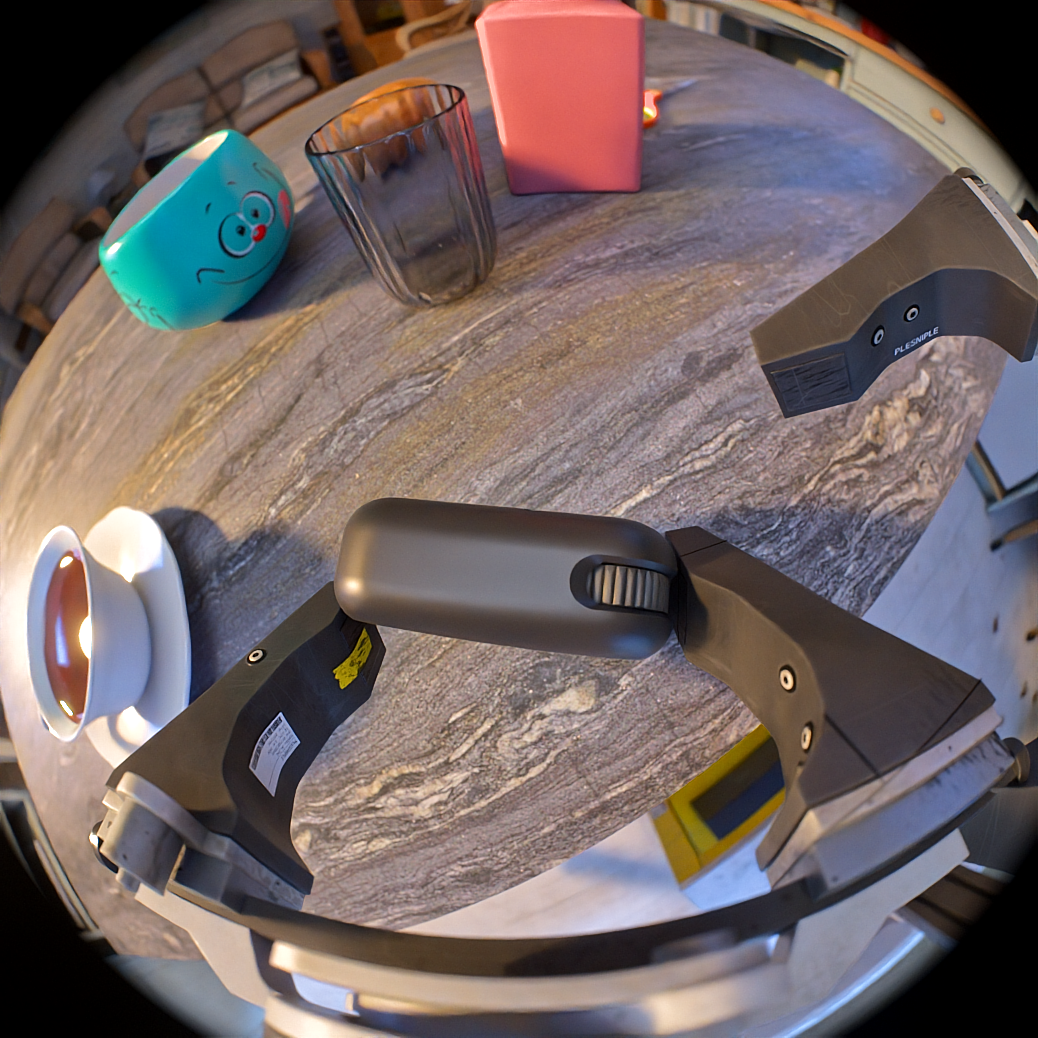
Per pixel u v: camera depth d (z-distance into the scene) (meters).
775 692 0.073
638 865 0.726
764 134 0.234
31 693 0.181
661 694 0.148
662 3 0.699
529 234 0.211
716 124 0.239
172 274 0.153
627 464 0.171
